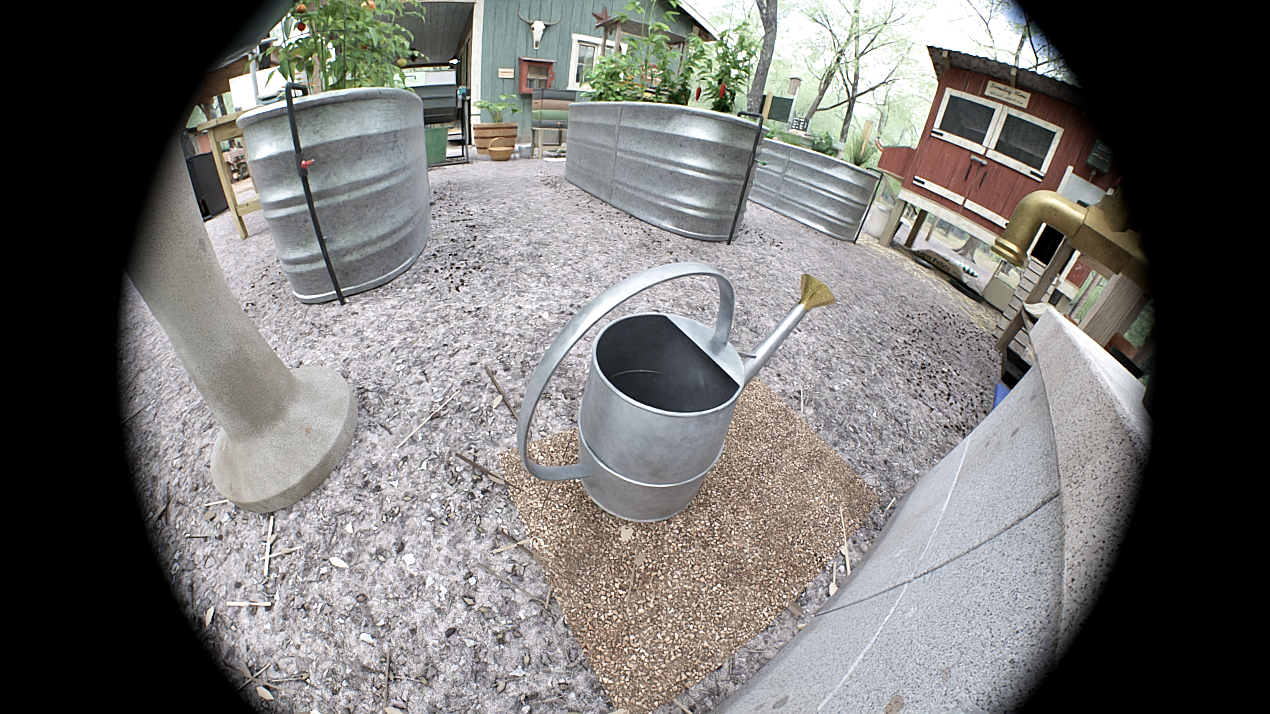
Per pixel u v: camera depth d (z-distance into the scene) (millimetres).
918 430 690
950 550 205
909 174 2141
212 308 234
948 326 1348
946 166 1830
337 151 563
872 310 1246
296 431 374
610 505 447
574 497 475
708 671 299
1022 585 93
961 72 1369
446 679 249
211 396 254
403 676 235
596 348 406
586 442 414
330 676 199
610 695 269
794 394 738
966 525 213
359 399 538
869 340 1020
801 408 703
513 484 474
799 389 755
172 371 419
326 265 673
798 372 807
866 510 498
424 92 2220
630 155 1515
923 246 3822
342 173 605
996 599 105
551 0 3495
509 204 1646
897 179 2613
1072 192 1019
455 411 567
